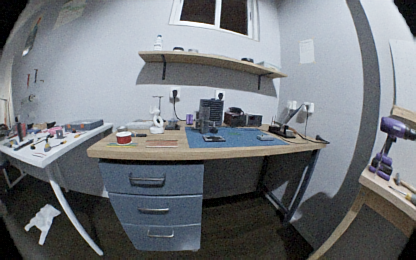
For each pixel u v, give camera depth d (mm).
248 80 992
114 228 640
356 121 410
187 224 505
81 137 435
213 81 929
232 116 811
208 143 464
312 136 752
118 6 535
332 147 584
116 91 763
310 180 736
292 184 910
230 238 751
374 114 285
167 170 407
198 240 551
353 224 269
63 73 540
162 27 718
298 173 862
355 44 292
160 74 822
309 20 560
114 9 534
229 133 628
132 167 374
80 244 353
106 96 747
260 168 1265
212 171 1126
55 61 455
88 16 455
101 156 317
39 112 490
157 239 487
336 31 386
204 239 736
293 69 877
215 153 411
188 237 526
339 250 271
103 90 727
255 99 1050
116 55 685
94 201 807
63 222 406
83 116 717
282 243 647
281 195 1019
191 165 423
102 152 316
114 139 418
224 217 961
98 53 628
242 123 842
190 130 637
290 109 967
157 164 395
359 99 375
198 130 649
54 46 387
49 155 210
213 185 1171
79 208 642
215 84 938
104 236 533
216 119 845
